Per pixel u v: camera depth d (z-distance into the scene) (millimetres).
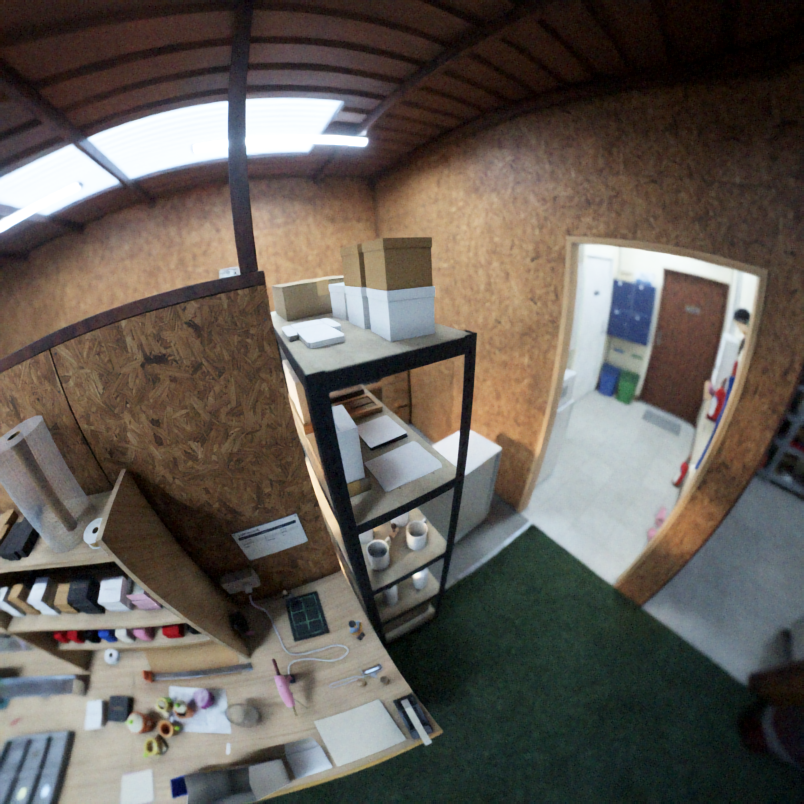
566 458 2499
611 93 574
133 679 315
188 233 2070
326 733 342
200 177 1725
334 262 2883
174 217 1943
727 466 572
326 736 332
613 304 3046
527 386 1735
